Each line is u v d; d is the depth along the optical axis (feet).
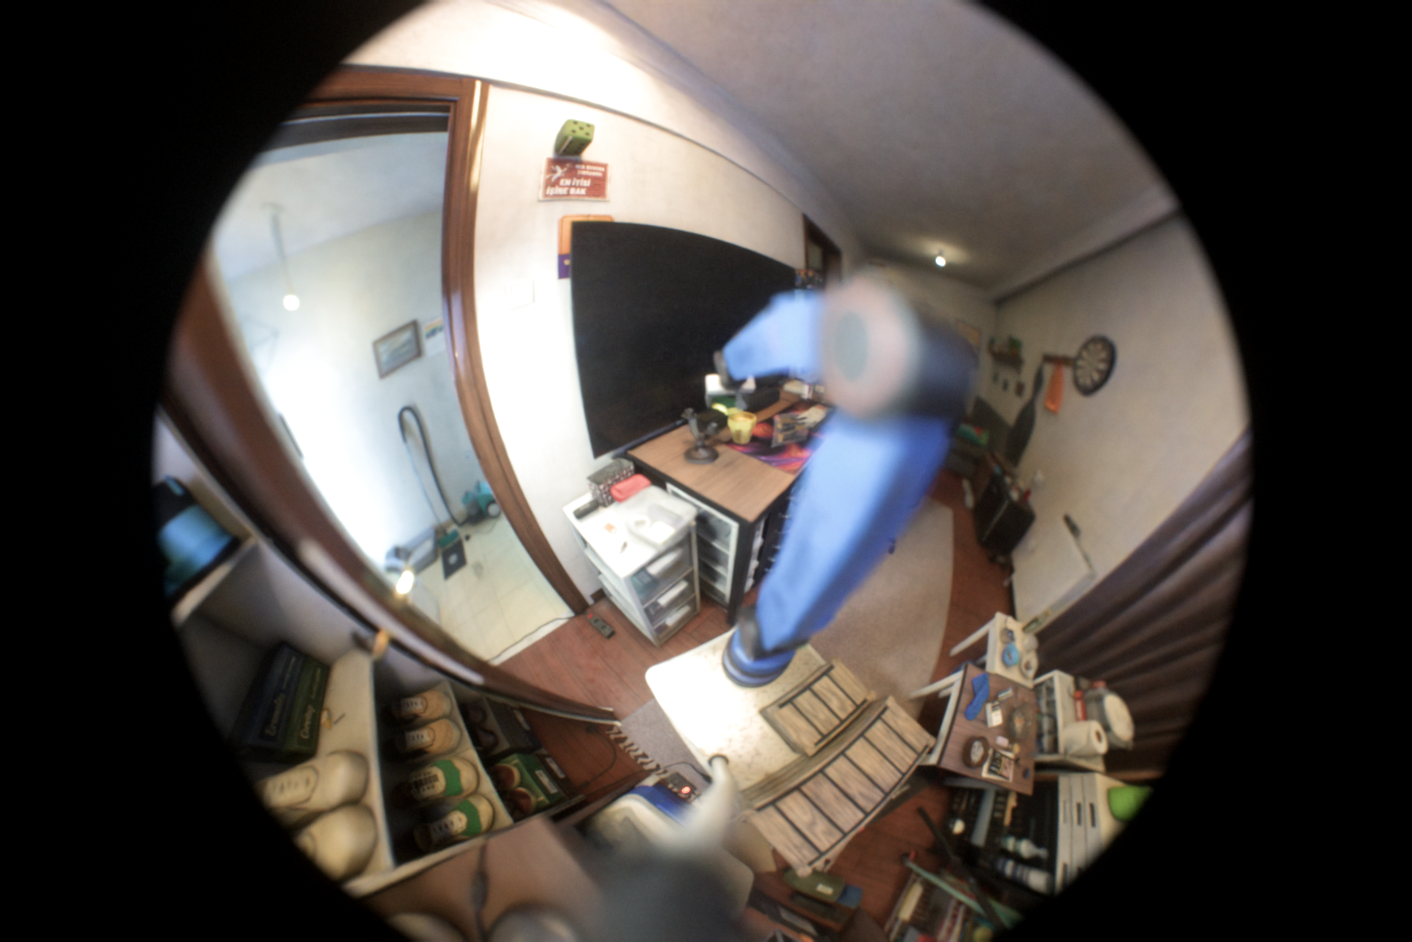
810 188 3.196
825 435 0.734
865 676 2.442
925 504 5.399
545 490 2.619
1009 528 2.923
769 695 1.949
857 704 1.398
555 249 1.492
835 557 0.719
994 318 4.734
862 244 6.672
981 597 2.700
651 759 1.696
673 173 1.603
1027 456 3.097
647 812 0.647
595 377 2.306
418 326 2.435
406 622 0.371
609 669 2.871
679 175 1.669
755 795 0.795
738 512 2.293
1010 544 2.911
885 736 0.891
